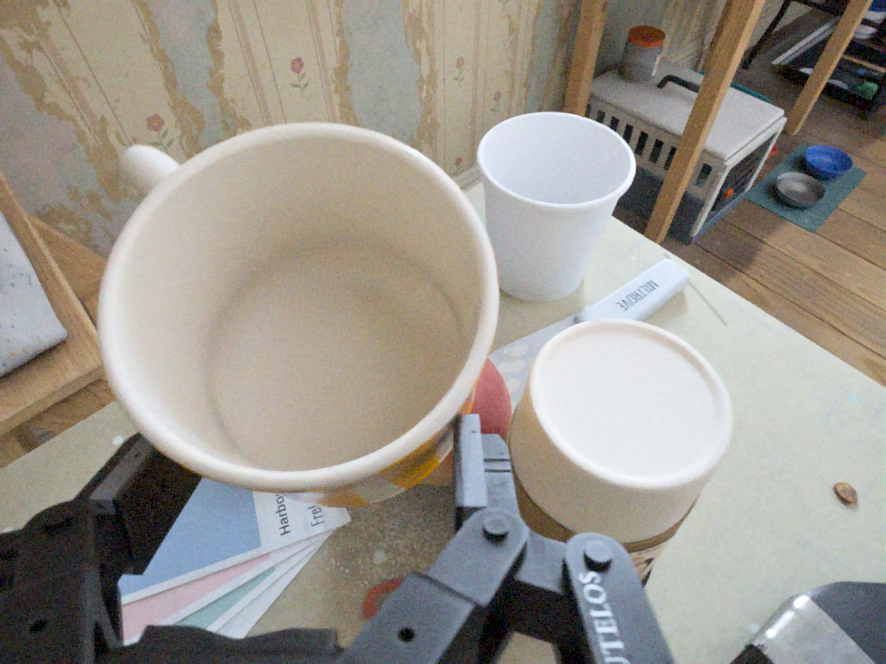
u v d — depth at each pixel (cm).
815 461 31.8
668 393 18.1
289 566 28.4
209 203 13.3
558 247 34.1
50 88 73.2
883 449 32.1
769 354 36.4
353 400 18.5
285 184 14.3
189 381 14.3
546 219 32.1
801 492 30.7
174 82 83.6
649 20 163.6
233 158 12.7
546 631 10.2
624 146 34.2
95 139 80.9
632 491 15.9
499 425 27.2
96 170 83.6
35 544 9.9
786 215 161.0
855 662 24.2
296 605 27.5
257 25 86.8
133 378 11.0
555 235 33.1
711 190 138.8
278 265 18.4
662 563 28.5
